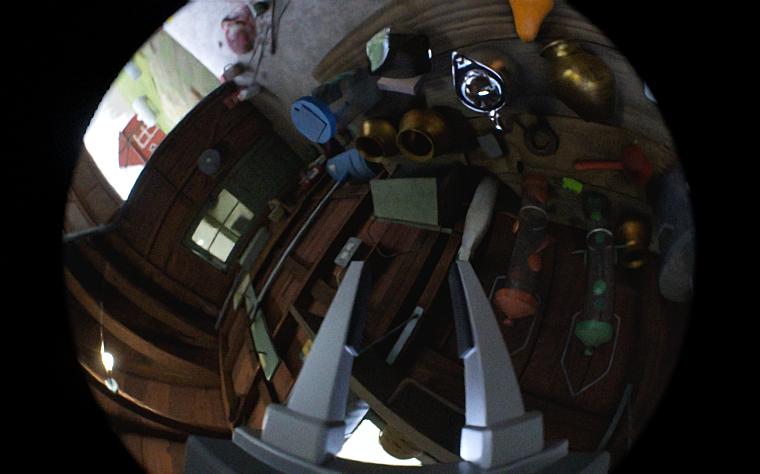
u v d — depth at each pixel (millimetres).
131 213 698
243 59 735
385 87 242
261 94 1270
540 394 229
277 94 1238
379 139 350
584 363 189
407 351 431
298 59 784
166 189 1075
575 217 271
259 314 943
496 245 513
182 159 1129
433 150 291
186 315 1515
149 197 893
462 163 381
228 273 1899
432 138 284
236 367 1033
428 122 268
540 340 303
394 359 415
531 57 86
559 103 121
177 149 1018
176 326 1007
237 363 1052
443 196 360
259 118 1691
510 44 88
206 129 1204
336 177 1308
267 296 1254
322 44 633
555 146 186
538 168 264
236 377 963
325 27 483
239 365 1017
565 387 194
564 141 171
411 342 432
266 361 669
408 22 126
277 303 1097
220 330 1477
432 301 455
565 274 329
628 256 134
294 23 425
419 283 539
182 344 1045
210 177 1510
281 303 1064
